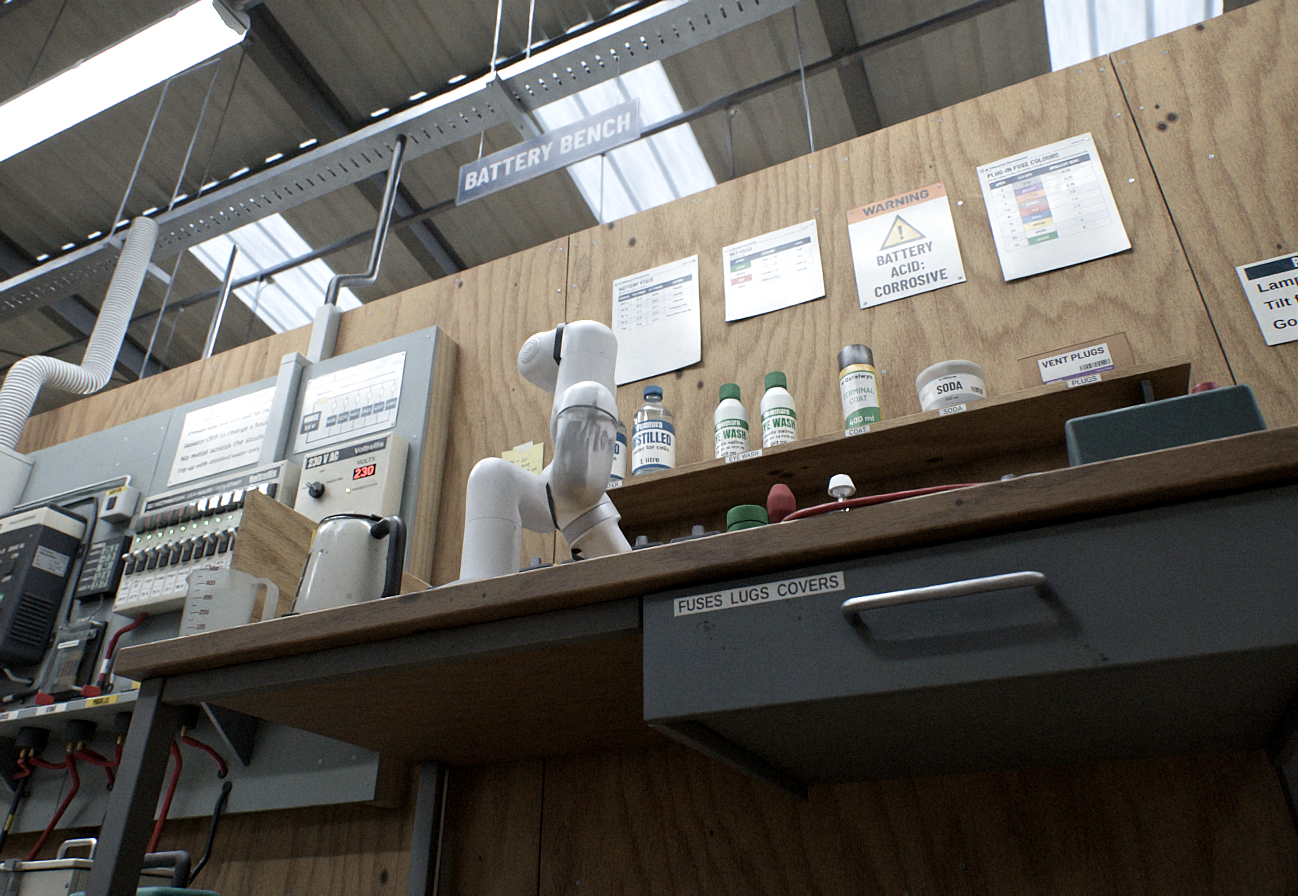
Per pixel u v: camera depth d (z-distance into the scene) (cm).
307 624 108.8
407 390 213.8
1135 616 73.4
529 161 274.9
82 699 196.4
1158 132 170.4
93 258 359.3
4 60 657.7
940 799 135.7
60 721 196.4
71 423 288.4
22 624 222.8
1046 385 139.5
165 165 721.6
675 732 91.3
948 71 622.1
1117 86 178.8
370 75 650.0
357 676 109.0
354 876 172.0
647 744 157.0
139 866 111.5
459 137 308.1
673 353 195.7
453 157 700.7
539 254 229.5
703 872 145.4
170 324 867.0
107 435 259.7
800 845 141.1
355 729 146.7
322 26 626.4
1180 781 124.2
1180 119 169.6
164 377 277.5
